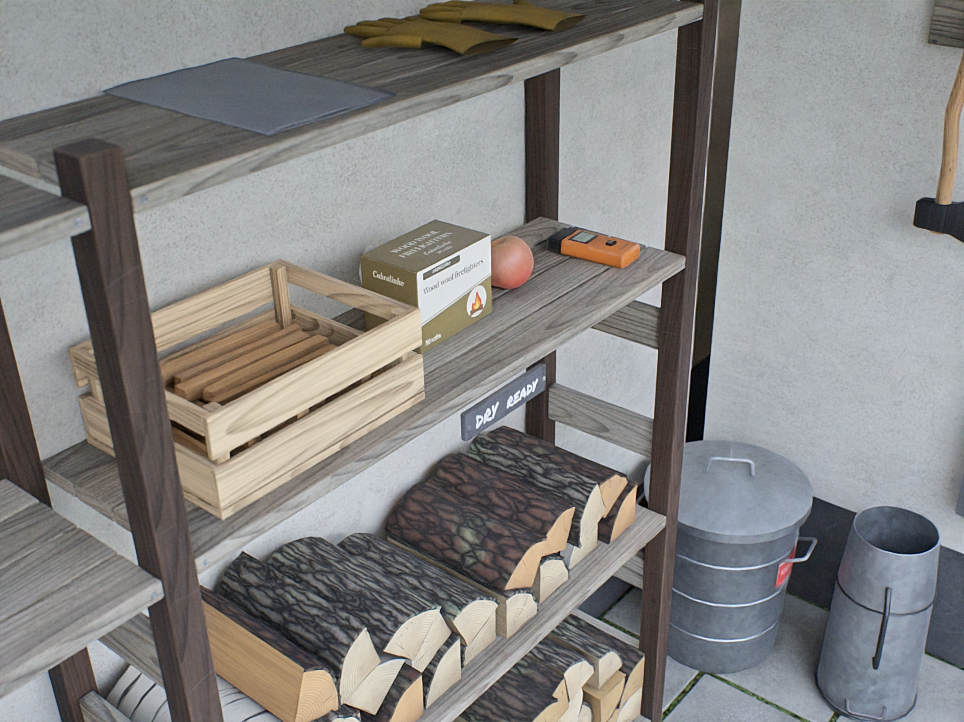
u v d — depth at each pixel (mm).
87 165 899
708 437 2748
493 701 1968
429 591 1648
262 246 1512
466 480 1896
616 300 1646
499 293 1667
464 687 1661
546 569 1803
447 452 1998
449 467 1923
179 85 1230
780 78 2272
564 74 1941
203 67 1300
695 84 1654
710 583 2396
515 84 1841
